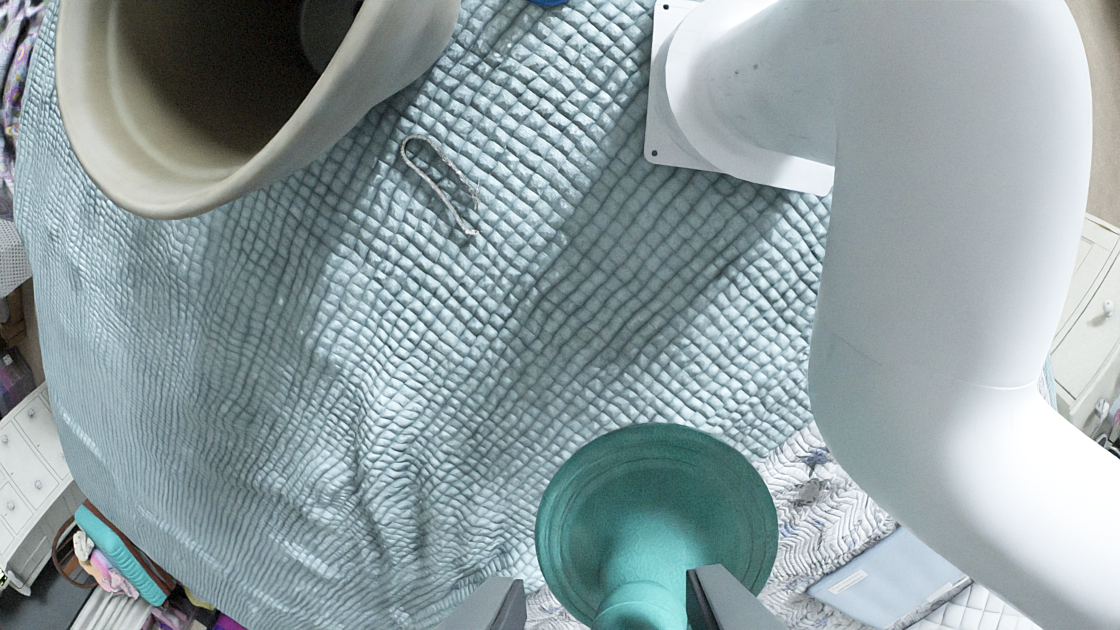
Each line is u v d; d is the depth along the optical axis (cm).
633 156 31.4
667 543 13.3
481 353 41.0
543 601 55.6
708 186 32.0
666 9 25.7
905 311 8.0
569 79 29.1
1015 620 39.3
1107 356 37.0
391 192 34.3
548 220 34.6
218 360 43.3
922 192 6.8
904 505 8.9
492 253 36.2
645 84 28.7
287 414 47.8
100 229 37.3
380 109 30.8
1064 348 48.6
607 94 29.5
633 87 28.9
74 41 10.1
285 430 49.3
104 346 46.8
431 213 34.9
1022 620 38.0
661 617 9.7
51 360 52.5
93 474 71.6
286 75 25.9
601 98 29.7
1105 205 64.3
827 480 40.3
